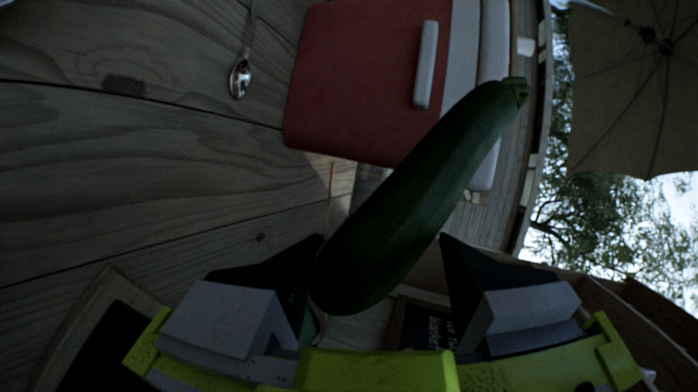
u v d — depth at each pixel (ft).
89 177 0.376
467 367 0.175
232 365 0.170
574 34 3.983
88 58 0.285
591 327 0.173
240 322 0.211
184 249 0.730
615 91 3.045
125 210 0.493
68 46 0.227
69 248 0.339
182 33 0.496
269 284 0.271
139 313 0.497
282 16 0.860
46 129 0.245
